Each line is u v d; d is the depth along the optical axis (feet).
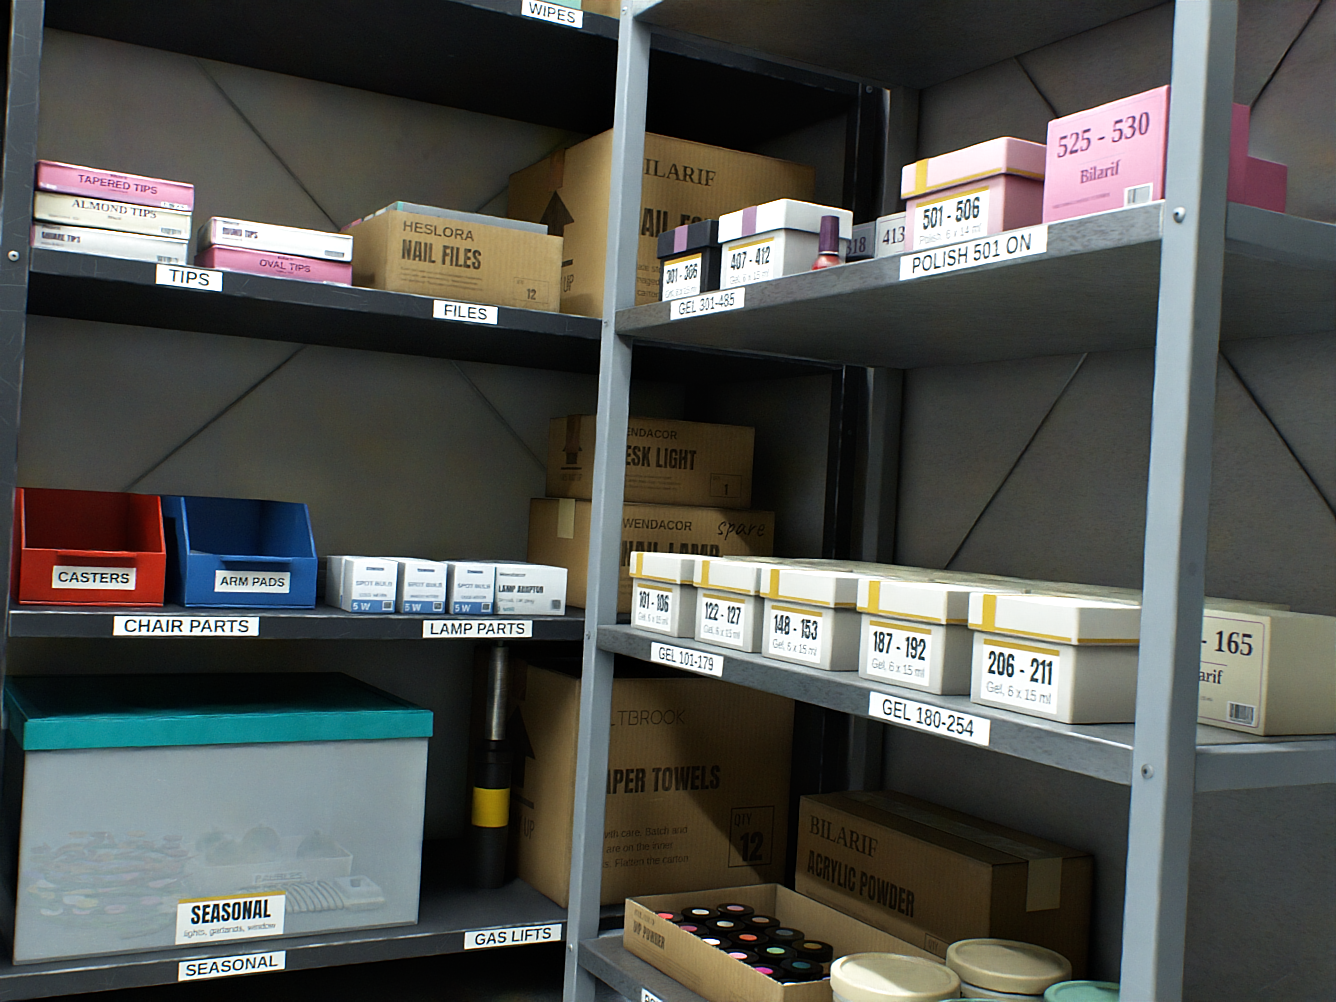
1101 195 3.534
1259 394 4.734
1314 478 4.536
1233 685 3.603
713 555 6.520
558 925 5.872
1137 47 5.279
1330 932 4.404
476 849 6.280
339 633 5.396
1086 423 5.404
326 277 5.466
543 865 6.243
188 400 6.530
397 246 5.560
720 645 5.018
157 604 5.274
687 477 6.548
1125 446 5.229
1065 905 5.114
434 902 6.028
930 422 6.204
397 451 7.019
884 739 6.368
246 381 6.655
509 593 5.882
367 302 5.416
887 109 6.590
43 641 6.257
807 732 6.887
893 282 4.086
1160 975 3.149
